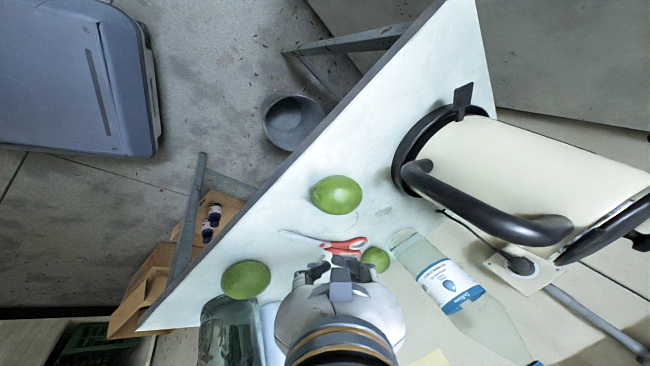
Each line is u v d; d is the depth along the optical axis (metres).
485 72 0.276
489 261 0.405
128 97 0.583
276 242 0.326
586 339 0.321
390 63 0.219
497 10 0.352
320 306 0.127
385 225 0.427
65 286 1.105
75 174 0.822
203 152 0.957
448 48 0.233
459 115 0.254
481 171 0.220
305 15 0.794
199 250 1.273
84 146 0.591
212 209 1.080
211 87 0.818
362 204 0.352
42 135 0.545
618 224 0.152
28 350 0.950
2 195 0.776
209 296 0.345
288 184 0.264
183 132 0.877
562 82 0.385
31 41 0.449
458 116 0.255
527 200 0.190
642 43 0.272
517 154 0.205
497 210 0.161
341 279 0.137
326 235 0.367
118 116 0.581
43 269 1.004
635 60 0.291
